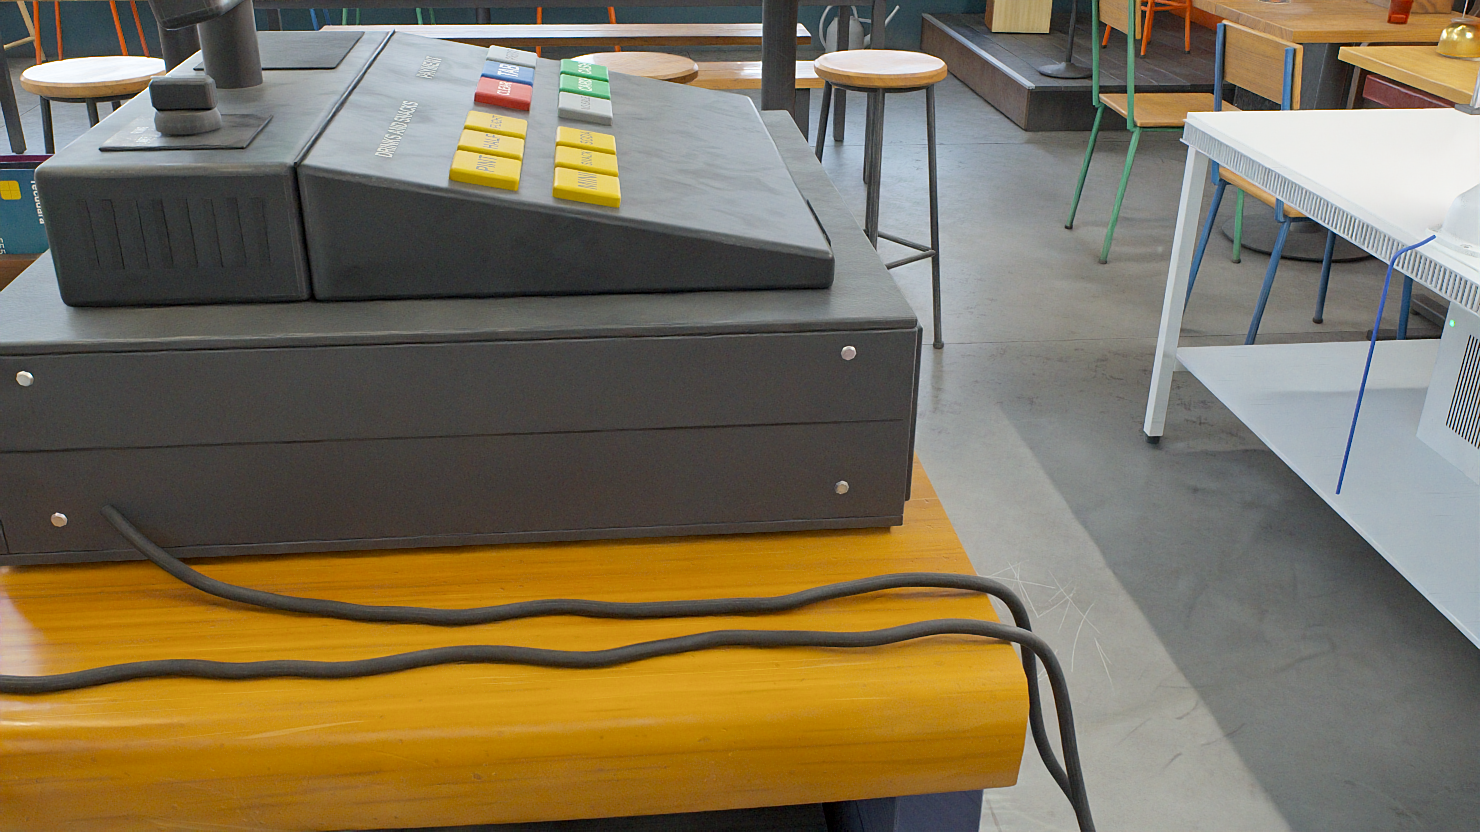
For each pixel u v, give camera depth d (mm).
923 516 635
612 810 522
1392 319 3862
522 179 599
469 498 588
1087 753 2119
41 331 547
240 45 675
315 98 663
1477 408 2453
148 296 570
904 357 581
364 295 580
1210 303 3967
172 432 560
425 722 499
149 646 534
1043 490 2906
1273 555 2670
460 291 583
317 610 552
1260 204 4911
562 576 584
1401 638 2414
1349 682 2294
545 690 511
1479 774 2083
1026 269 4228
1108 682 2287
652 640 531
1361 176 2367
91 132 595
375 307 576
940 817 592
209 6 578
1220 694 2260
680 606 554
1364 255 4335
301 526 586
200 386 553
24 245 845
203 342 545
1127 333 3743
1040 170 5312
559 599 556
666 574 586
